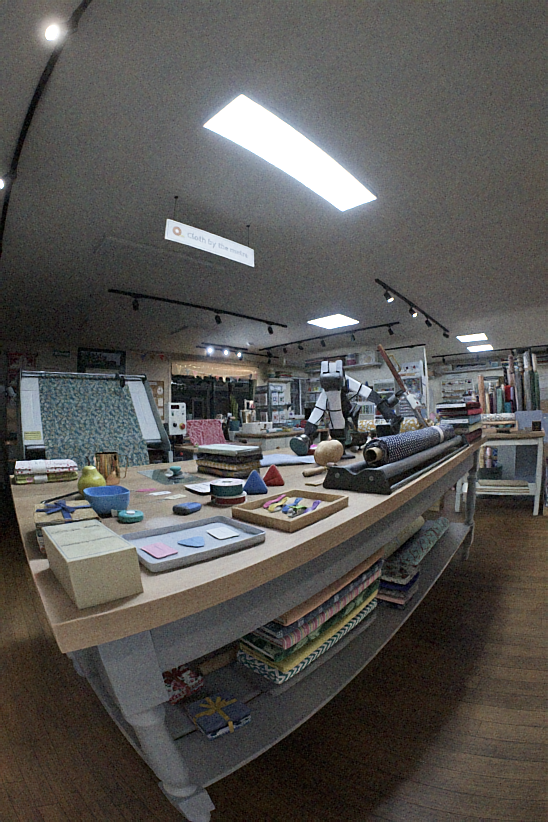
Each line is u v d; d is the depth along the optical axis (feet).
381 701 2.686
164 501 2.475
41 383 7.506
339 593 2.843
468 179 5.029
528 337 18.778
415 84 2.932
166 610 1.040
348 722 2.413
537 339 19.141
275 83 3.213
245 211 6.918
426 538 5.273
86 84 2.557
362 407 22.688
